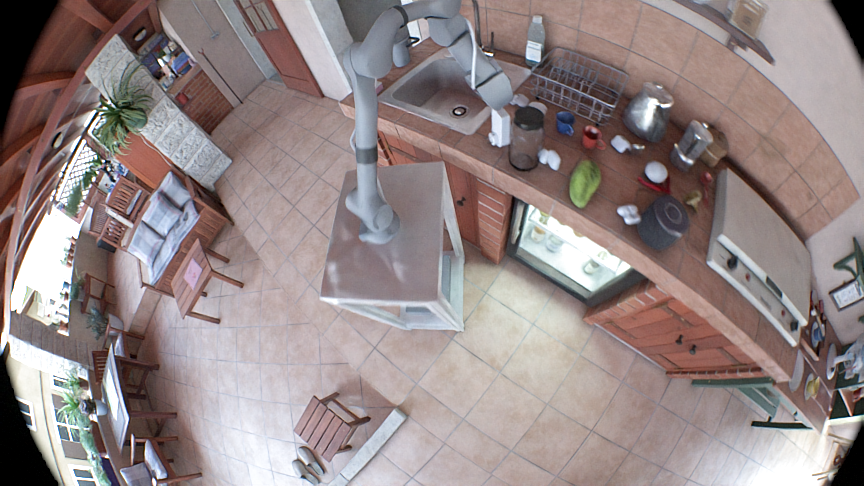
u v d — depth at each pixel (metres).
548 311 1.415
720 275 0.514
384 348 1.462
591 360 1.265
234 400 1.670
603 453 1.031
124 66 0.819
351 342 1.499
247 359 1.813
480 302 1.494
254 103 2.953
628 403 1.121
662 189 0.636
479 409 1.260
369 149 0.521
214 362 1.831
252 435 1.533
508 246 1.356
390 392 1.356
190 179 2.096
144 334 2.084
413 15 0.392
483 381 1.319
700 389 1.023
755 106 0.405
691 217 0.598
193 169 2.065
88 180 1.962
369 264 0.707
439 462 1.169
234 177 2.328
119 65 0.765
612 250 0.671
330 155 2.147
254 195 2.139
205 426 1.567
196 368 1.822
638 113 0.679
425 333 1.467
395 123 0.888
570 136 0.763
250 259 2.205
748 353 0.450
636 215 0.606
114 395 1.003
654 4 0.448
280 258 1.811
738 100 0.451
